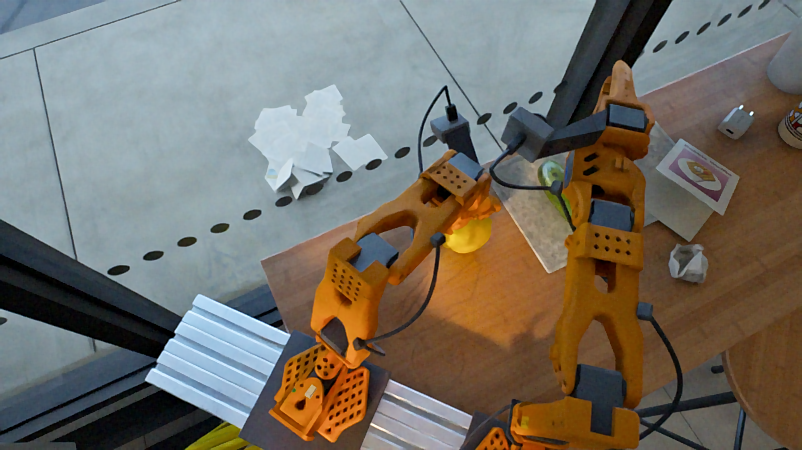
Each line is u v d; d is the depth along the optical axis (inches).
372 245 15.41
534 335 24.86
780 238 27.08
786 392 33.63
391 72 79.22
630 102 15.93
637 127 15.42
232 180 70.70
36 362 59.73
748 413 33.68
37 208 68.92
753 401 33.48
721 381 58.30
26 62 80.72
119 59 80.81
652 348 24.54
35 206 69.06
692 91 31.56
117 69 79.88
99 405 45.25
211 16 84.93
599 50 34.88
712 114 30.76
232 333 23.40
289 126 74.65
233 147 73.16
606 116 15.59
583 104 39.72
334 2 86.22
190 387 22.39
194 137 73.98
